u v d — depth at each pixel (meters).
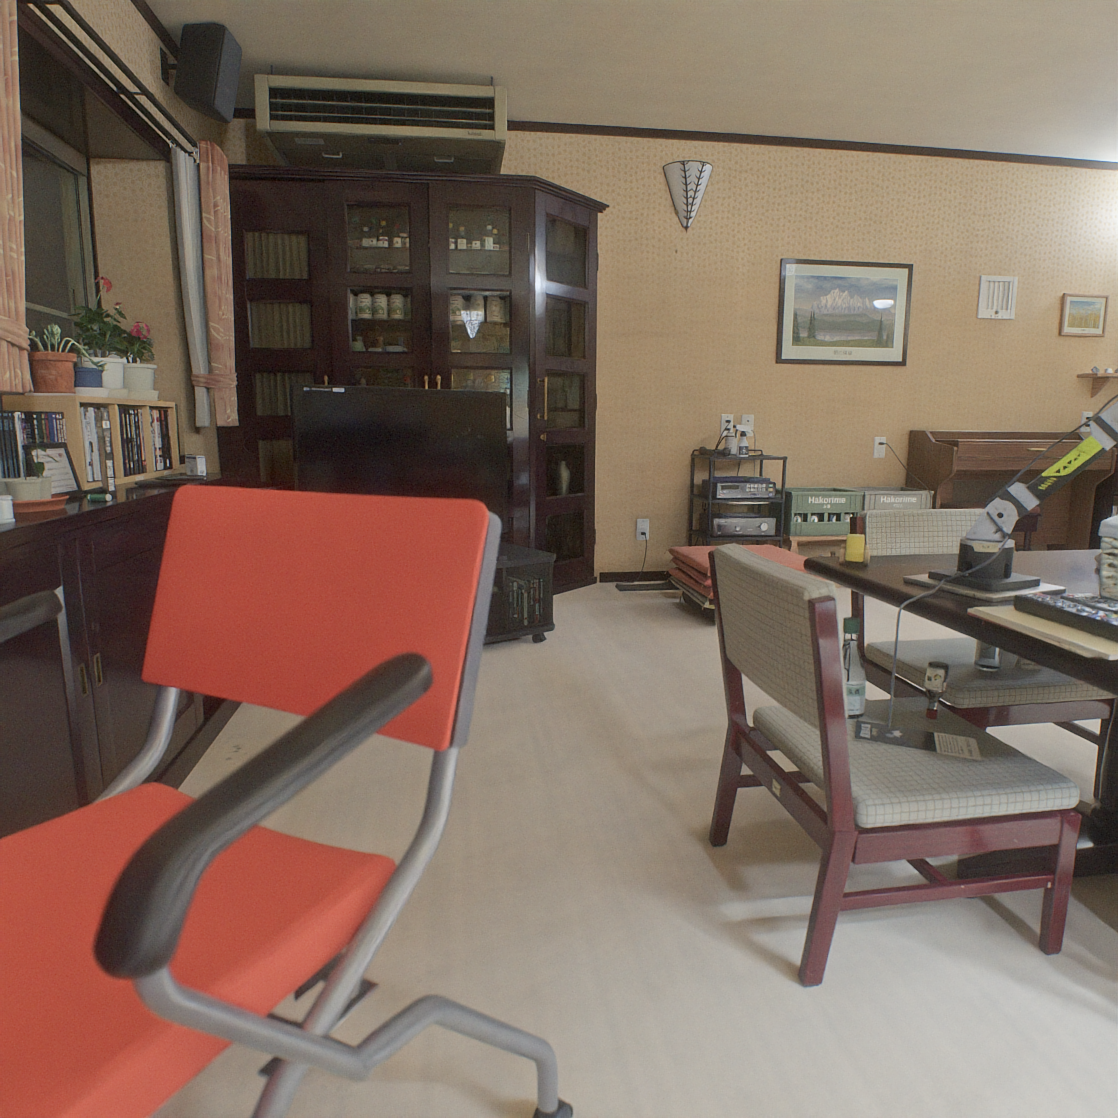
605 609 3.767
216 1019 0.485
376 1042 0.637
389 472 2.850
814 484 4.475
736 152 4.084
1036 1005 1.185
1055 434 4.427
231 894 0.710
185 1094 1.023
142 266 3.043
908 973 1.261
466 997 1.210
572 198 3.815
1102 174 4.380
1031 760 1.341
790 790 1.355
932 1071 1.064
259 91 3.199
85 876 0.734
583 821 1.757
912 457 4.454
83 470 1.877
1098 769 1.836
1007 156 4.264
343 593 0.848
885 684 1.981
